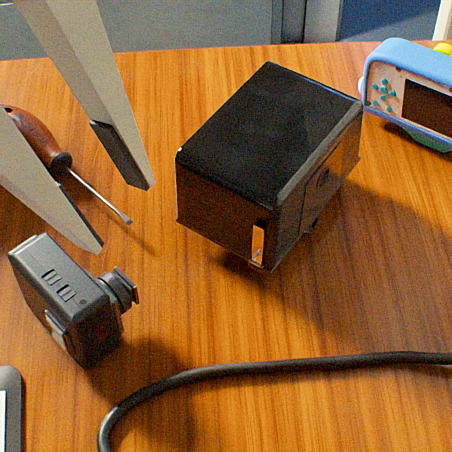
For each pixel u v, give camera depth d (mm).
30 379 409
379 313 438
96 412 397
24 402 400
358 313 438
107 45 225
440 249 469
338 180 466
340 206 491
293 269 459
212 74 577
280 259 438
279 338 427
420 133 515
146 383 409
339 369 415
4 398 396
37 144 497
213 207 426
